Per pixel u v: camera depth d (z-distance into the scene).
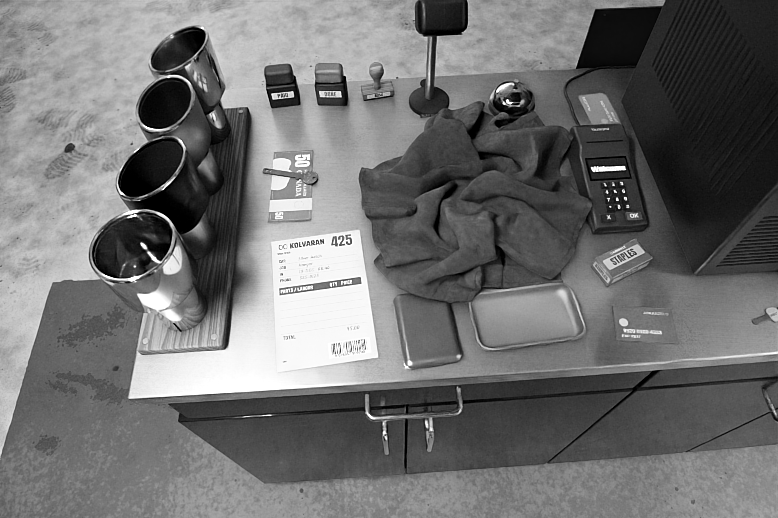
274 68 0.936
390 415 0.791
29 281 1.859
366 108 0.992
